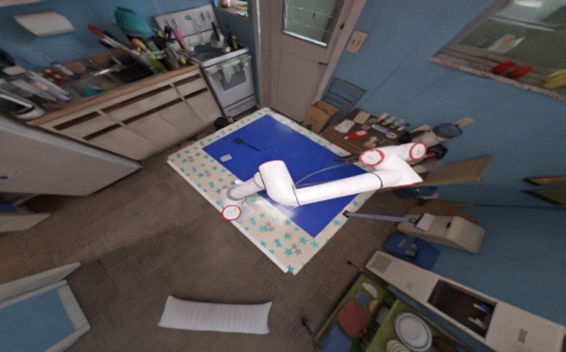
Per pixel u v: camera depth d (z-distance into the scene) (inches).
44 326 38.04
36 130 38.66
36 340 35.59
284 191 15.01
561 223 33.91
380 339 29.54
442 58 29.47
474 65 28.33
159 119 57.19
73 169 46.71
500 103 29.38
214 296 46.80
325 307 45.94
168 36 45.66
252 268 50.57
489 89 28.81
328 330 38.25
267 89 75.87
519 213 41.00
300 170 38.79
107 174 56.06
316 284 48.70
